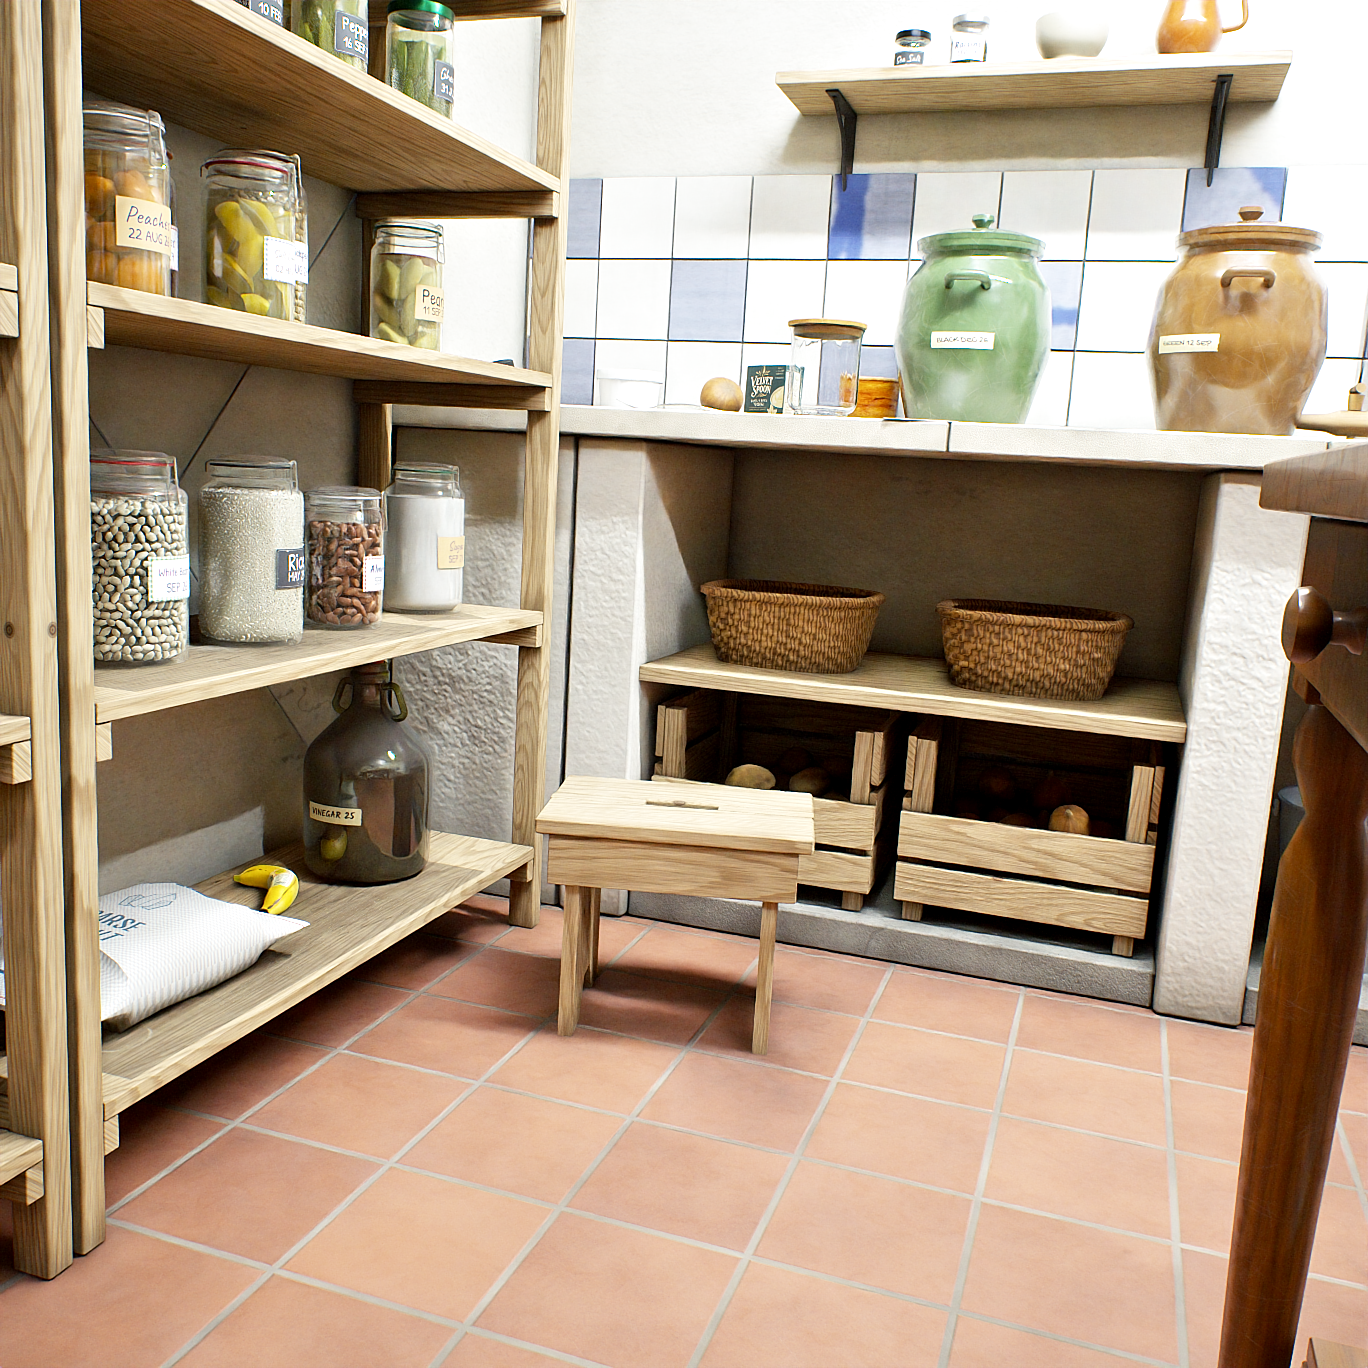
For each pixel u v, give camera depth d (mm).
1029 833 1949
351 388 2039
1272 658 1757
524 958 1952
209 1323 1107
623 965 1948
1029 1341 1146
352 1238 1238
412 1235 1248
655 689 2177
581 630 2091
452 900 1803
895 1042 1737
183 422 1689
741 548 2495
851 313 2353
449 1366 1072
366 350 1458
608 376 2366
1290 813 1948
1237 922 1821
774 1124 1500
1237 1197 822
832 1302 1184
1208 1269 1268
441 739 2212
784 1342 1126
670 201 2434
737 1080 1603
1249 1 2084
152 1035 1331
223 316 1227
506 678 2154
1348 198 2069
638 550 2043
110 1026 1331
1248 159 2116
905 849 2016
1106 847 1915
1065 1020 1841
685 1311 1159
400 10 1625
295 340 1335
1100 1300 1210
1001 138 2236
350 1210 1283
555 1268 1210
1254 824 1795
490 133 2367
